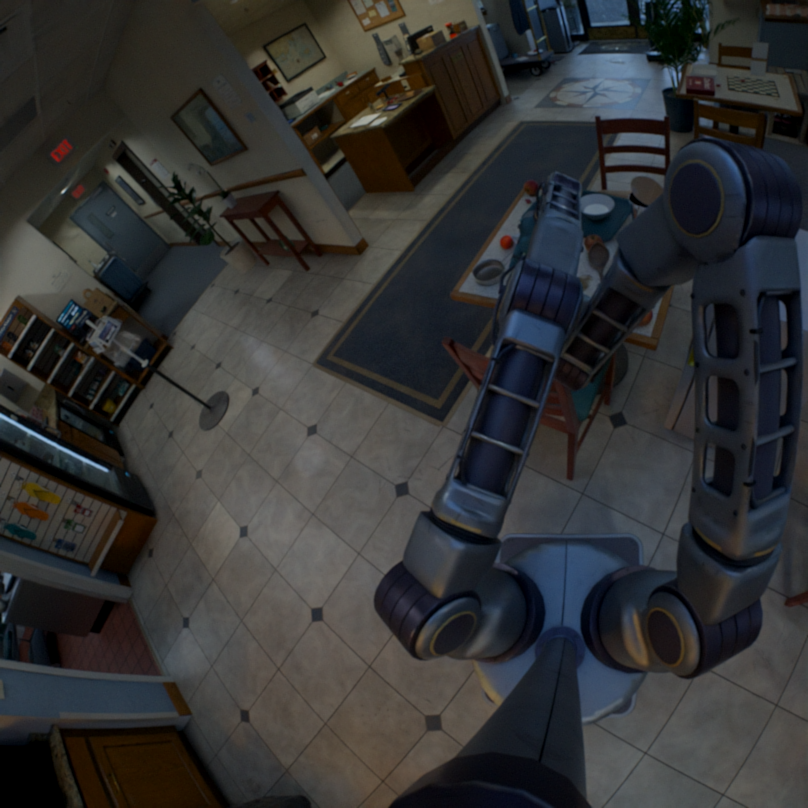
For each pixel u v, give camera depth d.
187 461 2.899
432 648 0.462
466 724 1.293
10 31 0.699
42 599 2.022
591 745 1.055
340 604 1.791
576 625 0.571
